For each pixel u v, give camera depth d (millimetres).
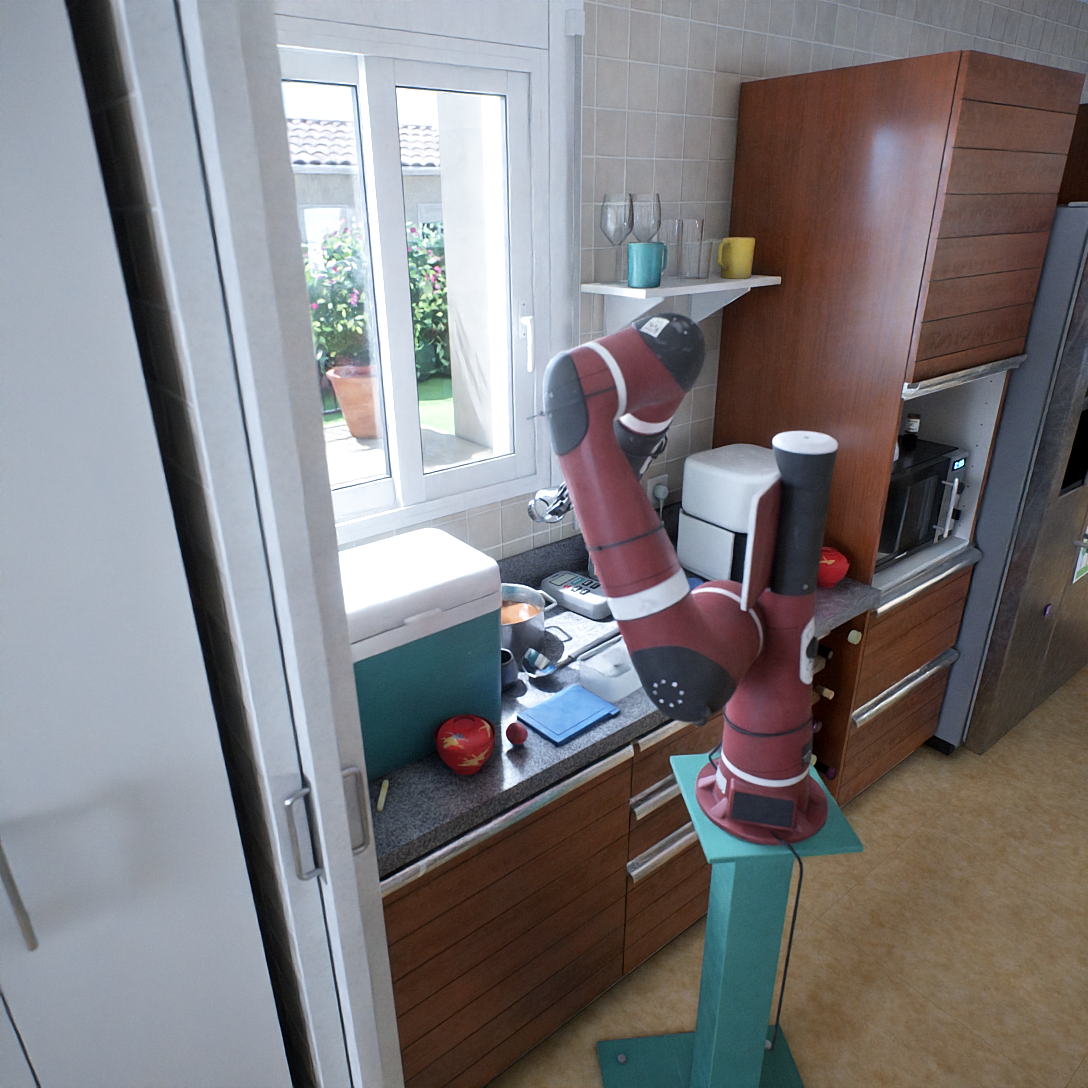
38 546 821
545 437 1995
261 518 906
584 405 951
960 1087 1736
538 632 1780
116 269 788
